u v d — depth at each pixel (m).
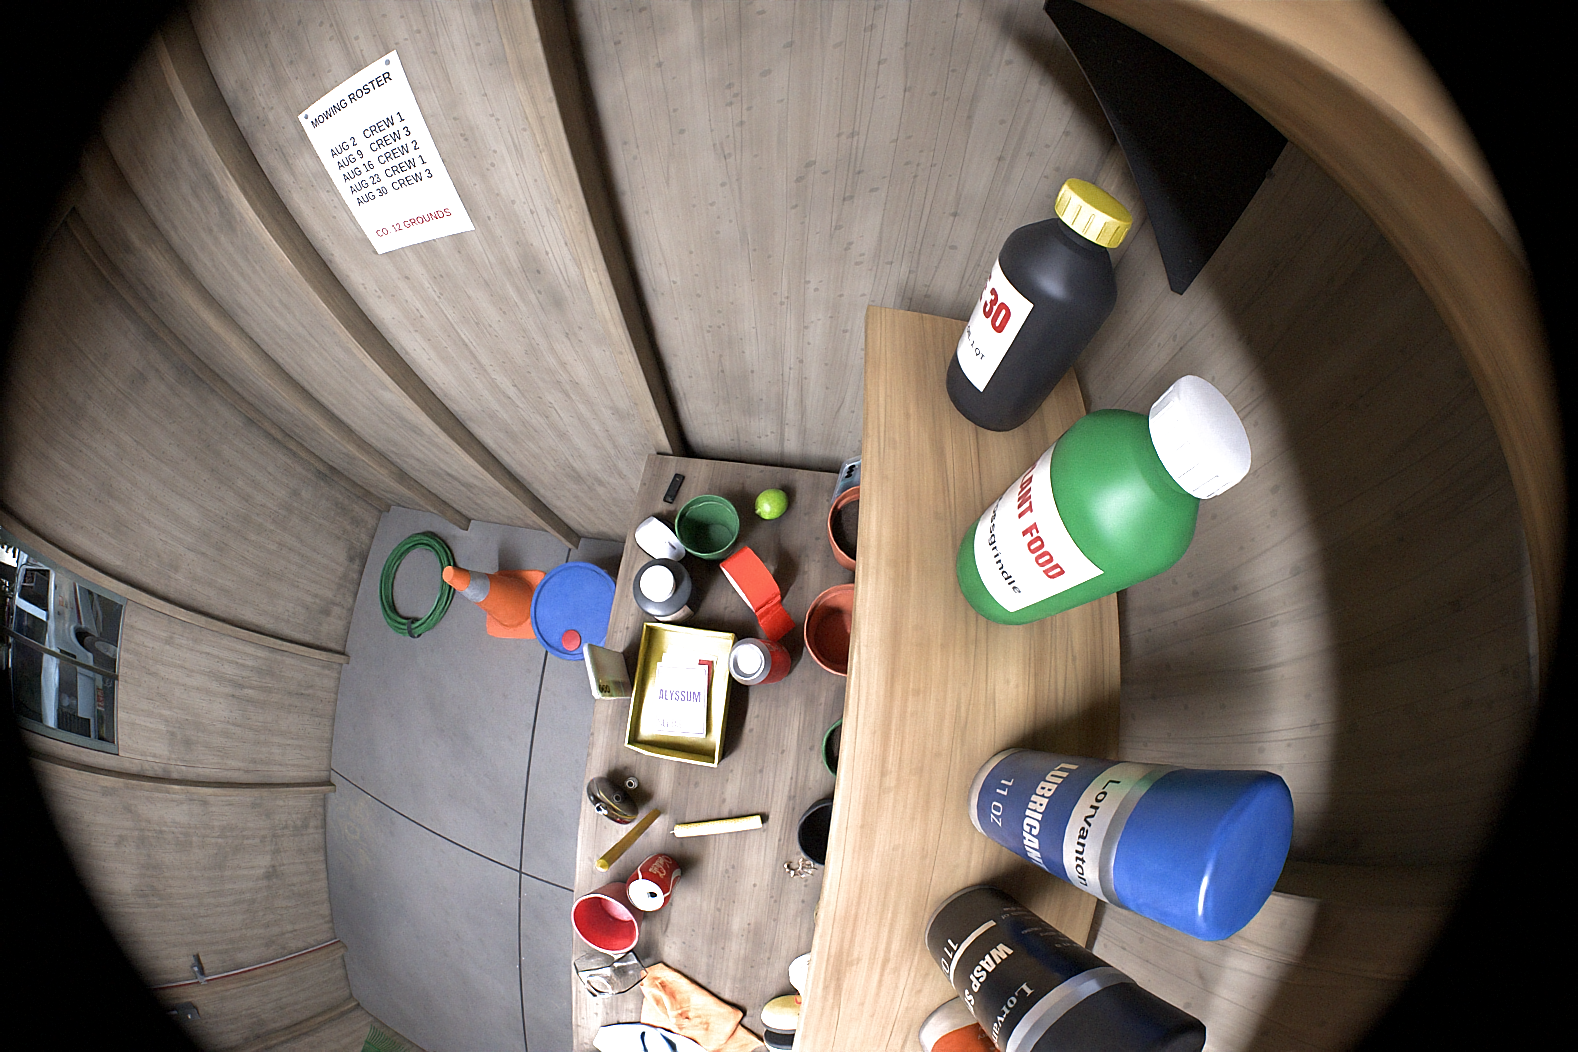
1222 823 0.071
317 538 1.304
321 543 1.328
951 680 0.276
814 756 0.650
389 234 0.411
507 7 0.159
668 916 0.534
